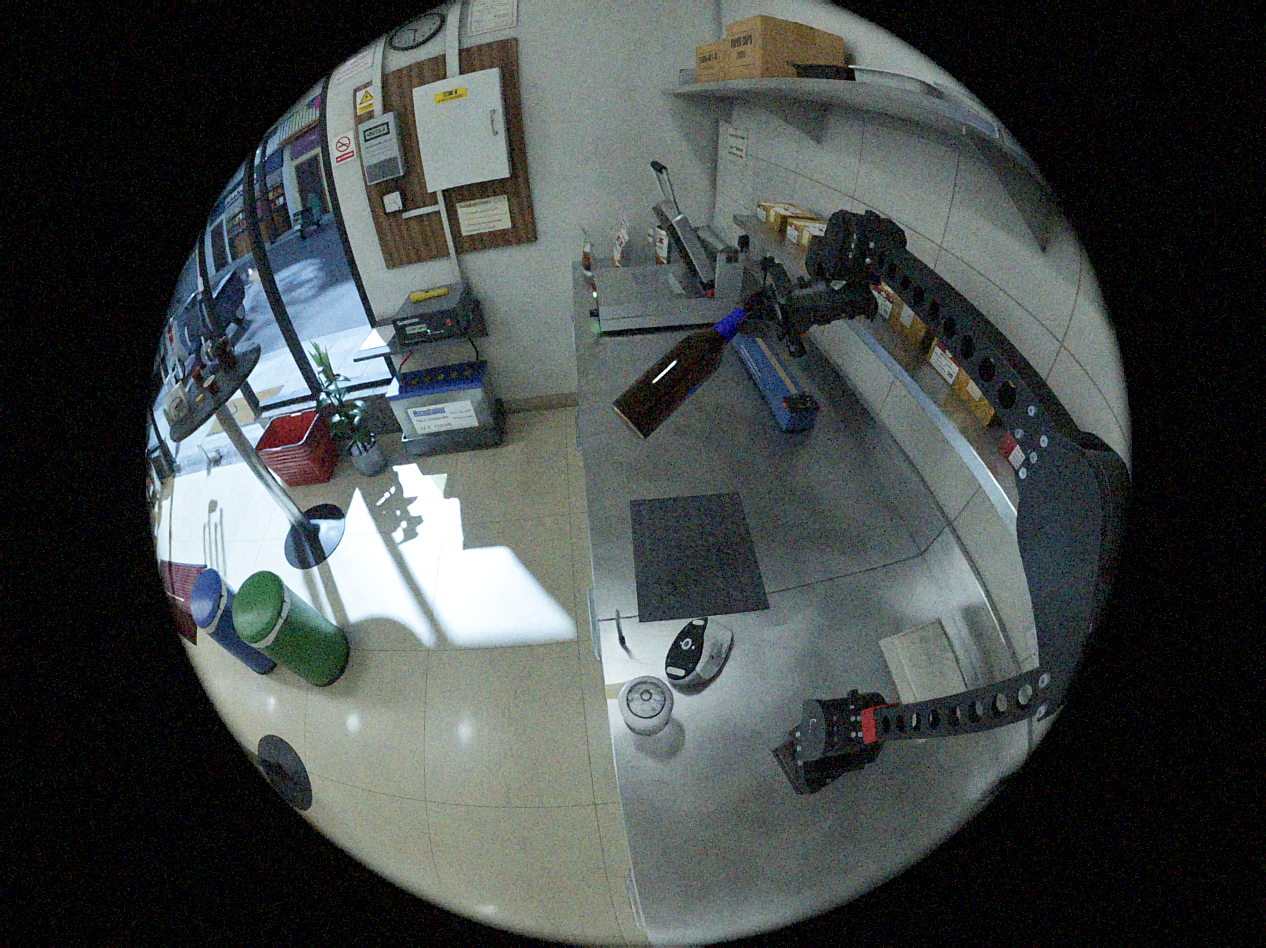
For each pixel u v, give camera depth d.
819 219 0.923
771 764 0.490
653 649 0.625
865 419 0.880
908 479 0.749
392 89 1.040
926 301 0.281
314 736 1.094
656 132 1.429
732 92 0.858
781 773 0.479
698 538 0.764
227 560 1.610
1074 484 0.120
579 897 0.809
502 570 1.687
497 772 1.128
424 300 1.612
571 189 1.566
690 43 1.136
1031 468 0.161
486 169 1.337
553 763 1.165
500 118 1.200
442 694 1.310
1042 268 0.354
